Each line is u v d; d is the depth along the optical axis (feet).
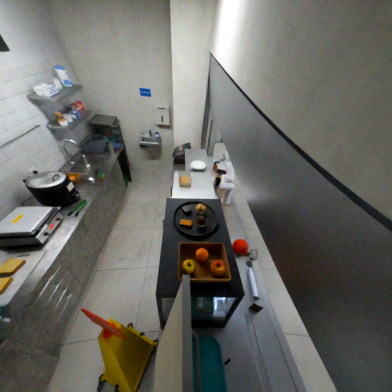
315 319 1.898
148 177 13.344
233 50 4.093
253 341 4.412
